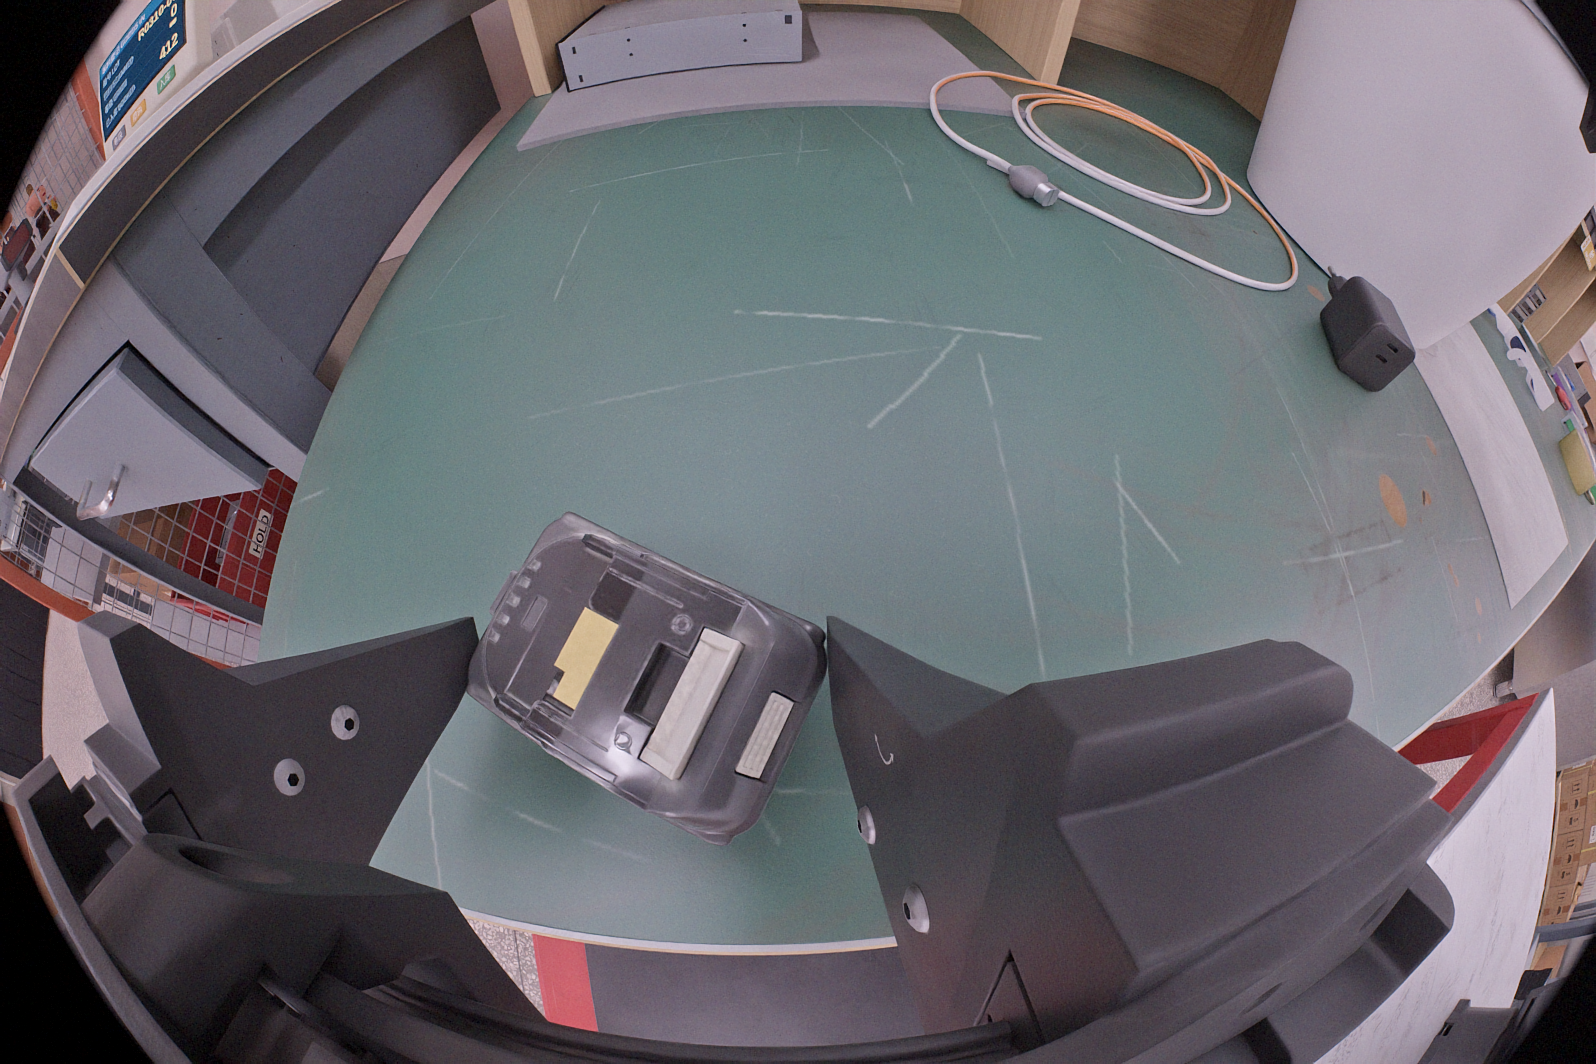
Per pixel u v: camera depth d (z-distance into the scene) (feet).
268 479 2.494
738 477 0.465
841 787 0.359
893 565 0.435
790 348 0.531
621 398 0.500
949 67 0.943
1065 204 0.695
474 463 0.464
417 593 0.404
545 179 0.701
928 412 0.502
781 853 0.336
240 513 2.182
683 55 0.850
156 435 0.368
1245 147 1.025
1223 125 1.092
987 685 0.394
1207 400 0.534
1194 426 0.515
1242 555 0.448
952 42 1.102
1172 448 0.500
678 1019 1.292
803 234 0.618
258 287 0.511
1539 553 0.468
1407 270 0.538
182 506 2.048
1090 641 0.410
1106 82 1.080
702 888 0.321
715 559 0.432
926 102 0.818
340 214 0.684
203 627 2.258
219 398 0.412
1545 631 1.905
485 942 2.045
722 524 0.446
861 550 0.440
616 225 0.629
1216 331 0.593
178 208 0.222
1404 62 0.253
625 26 0.770
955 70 0.934
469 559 0.422
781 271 0.585
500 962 1.999
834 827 0.346
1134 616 0.420
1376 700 0.373
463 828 0.321
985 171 0.721
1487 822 0.280
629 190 0.670
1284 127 0.643
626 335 0.537
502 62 1.405
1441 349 0.710
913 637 0.410
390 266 2.209
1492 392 0.706
